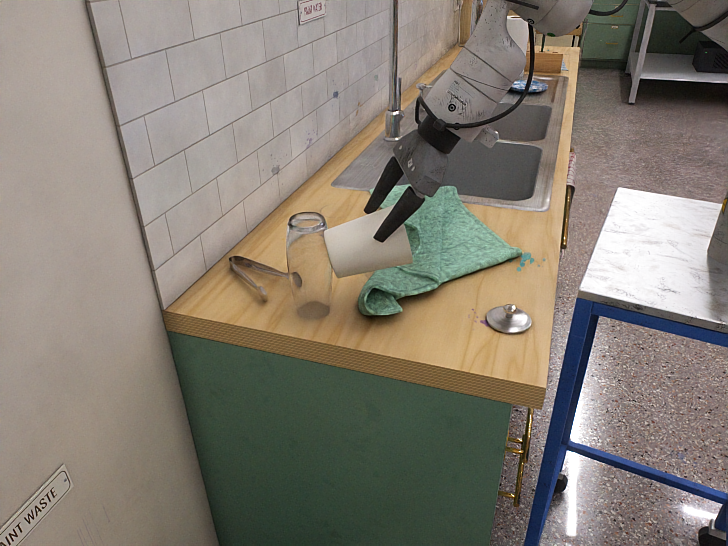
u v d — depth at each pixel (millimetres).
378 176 1391
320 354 858
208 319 899
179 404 1019
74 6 675
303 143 1328
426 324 880
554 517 1617
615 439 1856
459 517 944
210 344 927
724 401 1995
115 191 786
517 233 1131
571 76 2260
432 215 1153
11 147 625
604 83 5887
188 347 948
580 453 1574
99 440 834
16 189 639
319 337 856
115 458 874
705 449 1816
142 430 928
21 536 719
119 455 882
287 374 904
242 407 982
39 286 690
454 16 2743
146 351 906
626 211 1115
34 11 626
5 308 650
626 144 4284
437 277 945
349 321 889
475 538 958
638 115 4912
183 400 1029
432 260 996
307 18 1240
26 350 686
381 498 985
